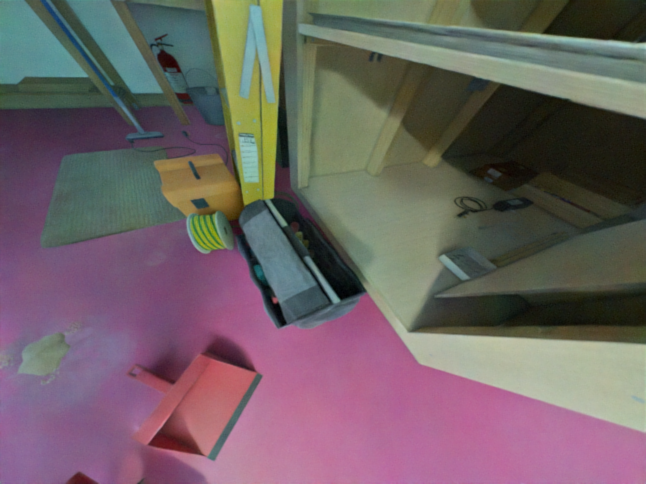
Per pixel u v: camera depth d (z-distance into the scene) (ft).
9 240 2.536
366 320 2.240
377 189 3.603
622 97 0.492
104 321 2.008
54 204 2.982
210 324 2.073
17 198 3.033
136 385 1.700
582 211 3.190
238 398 1.693
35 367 1.695
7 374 1.677
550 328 0.961
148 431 1.407
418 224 3.051
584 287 1.099
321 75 2.201
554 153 4.254
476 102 3.178
